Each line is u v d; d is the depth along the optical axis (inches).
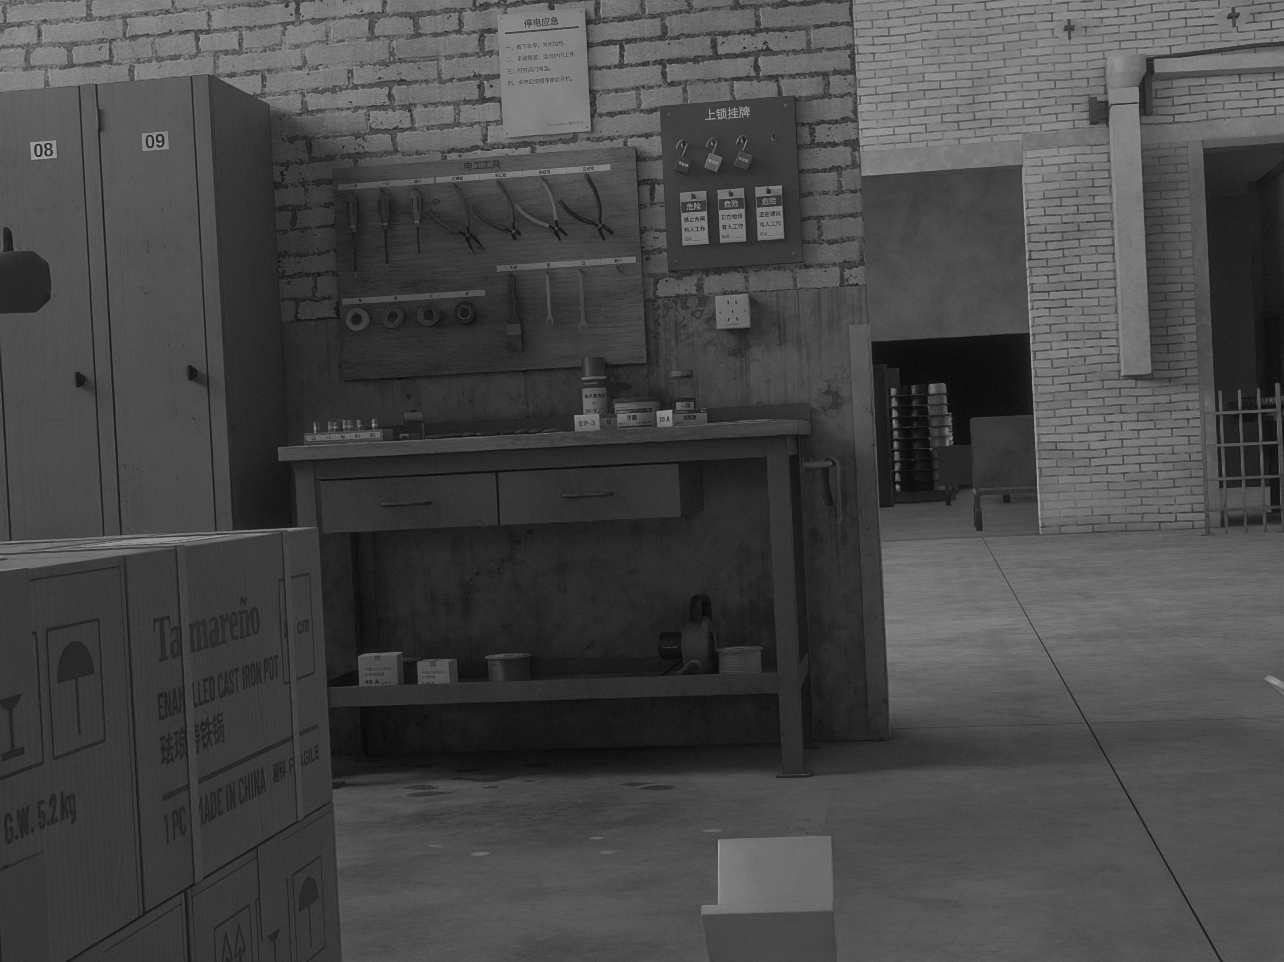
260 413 197.82
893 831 150.89
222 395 188.32
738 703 199.40
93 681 39.43
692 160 197.14
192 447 188.90
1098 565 437.65
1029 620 318.11
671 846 149.50
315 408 205.59
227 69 206.41
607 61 200.19
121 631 40.90
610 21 200.06
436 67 202.95
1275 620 296.39
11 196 191.20
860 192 196.56
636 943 120.38
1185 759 176.74
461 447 181.22
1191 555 455.37
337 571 205.60
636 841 152.13
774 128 196.94
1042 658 262.00
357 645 201.69
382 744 203.21
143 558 42.28
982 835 147.65
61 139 190.28
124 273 189.58
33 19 209.61
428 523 183.15
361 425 187.10
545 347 201.01
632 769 187.05
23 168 190.95
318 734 53.56
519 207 199.69
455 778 187.10
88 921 38.66
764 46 197.71
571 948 119.97
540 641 202.42
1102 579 395.82
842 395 197.12
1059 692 226.79
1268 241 633.68
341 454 183.00
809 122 197.17
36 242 190.90
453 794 178.09
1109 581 389.64
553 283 200.74
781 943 17.50
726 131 197.69
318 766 53.42
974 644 284.12
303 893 51.56
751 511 198.78
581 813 165.30
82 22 208.77
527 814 166.13
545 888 137.12
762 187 196.54
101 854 39.41
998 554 497.30
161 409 189.30
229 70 206.38
